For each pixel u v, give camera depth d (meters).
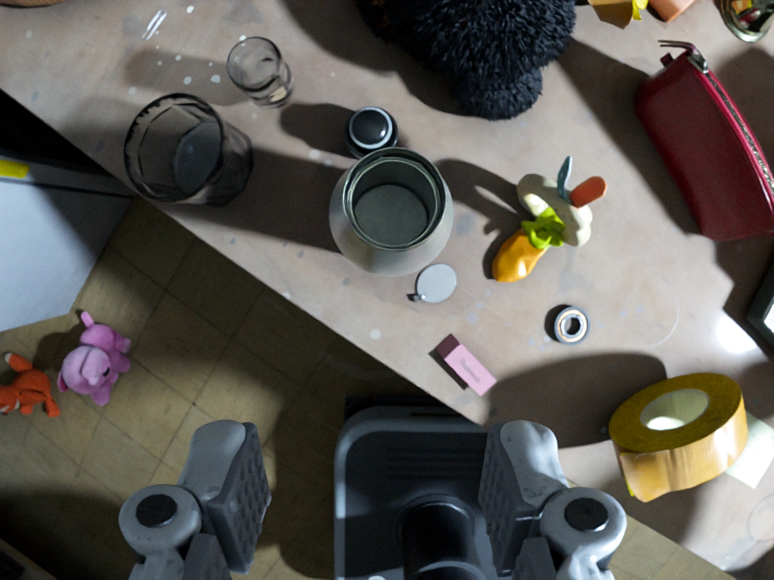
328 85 0.410
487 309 0.428
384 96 0.411
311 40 0.406
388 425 1.076
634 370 0.434
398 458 1.080
